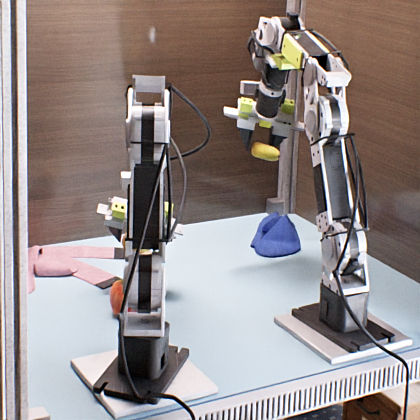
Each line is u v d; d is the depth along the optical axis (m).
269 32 2.239
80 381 1.852
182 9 2.581
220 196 2.761
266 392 1.855
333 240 2.046
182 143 2.663
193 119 2.665
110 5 2.475
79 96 2.481
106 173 2.564
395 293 2.333
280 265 2.467
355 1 2.535
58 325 2.076
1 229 1.536
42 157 2.463
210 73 2.664
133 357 1.821
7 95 1.497
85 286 2.279
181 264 2.439
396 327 2.152
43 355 1.944
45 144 2.460
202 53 2.638
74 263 2.389
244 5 2.675
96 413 1.745
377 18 2.463
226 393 1.837
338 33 2.609
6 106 1.500
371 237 2.551
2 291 1.558
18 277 1.570
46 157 2.469
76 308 2.162
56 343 1.996
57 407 1.758
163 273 1.828
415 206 2.390
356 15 2.536
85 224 2.562
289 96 2.767
